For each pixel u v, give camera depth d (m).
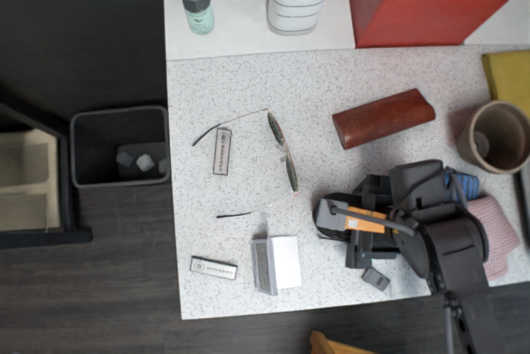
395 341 1.590
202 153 0.724
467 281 0.439
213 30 0.746
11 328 1.550
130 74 1.119
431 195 0.519
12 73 1.013
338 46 0.750
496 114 0.678
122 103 1.358
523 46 0.763
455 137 0.740
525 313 1.614
